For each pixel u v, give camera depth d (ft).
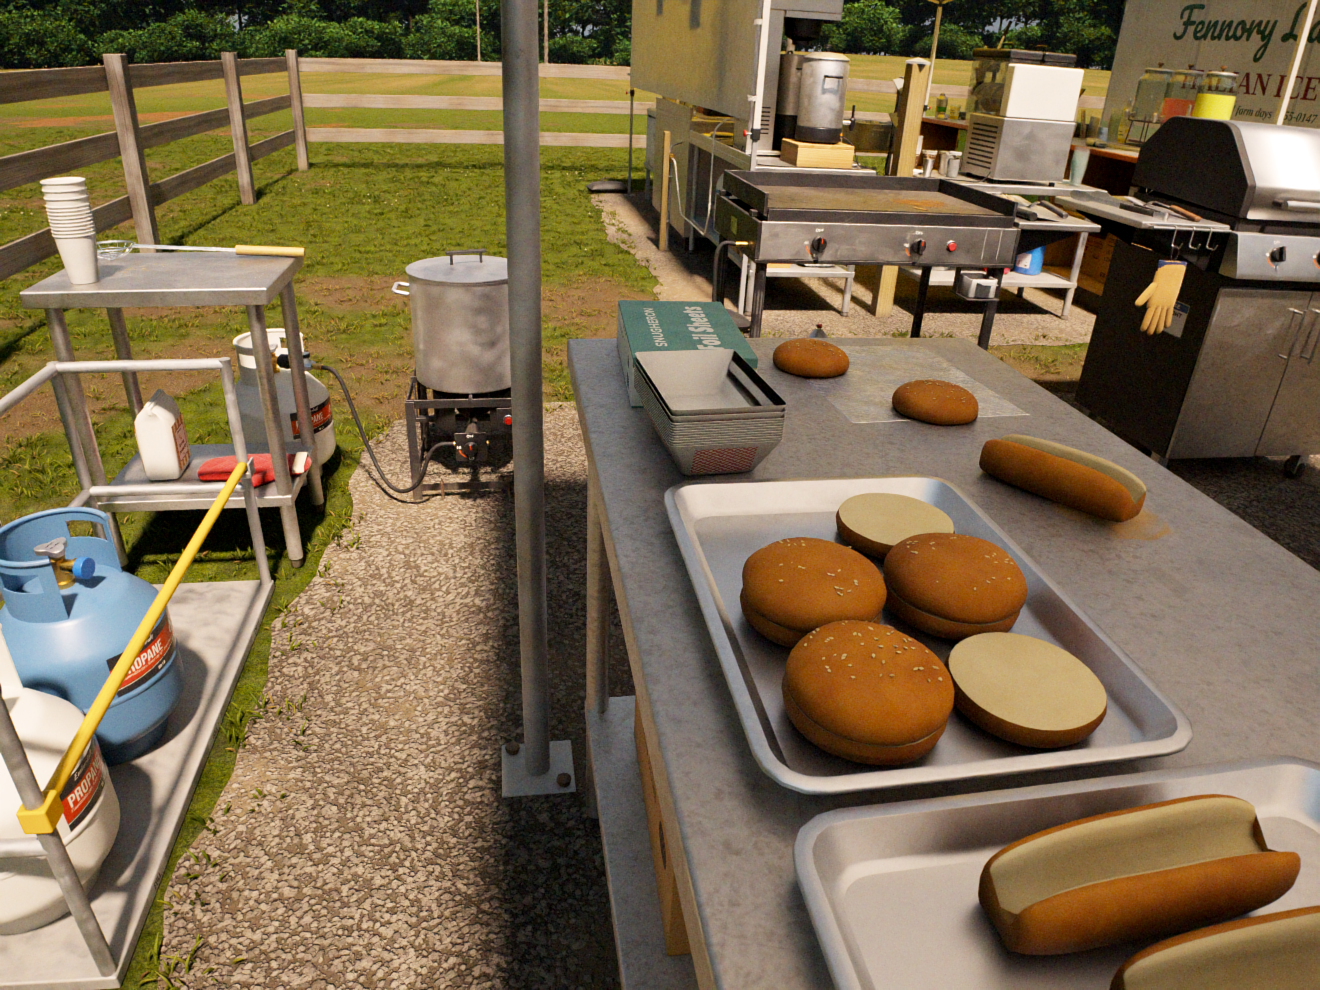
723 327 3.467
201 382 11.363
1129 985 1.134
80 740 3.885
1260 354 8.918
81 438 6.619
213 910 4.454
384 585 7.283
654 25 21.667
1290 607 2.155
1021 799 1.440
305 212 22.733
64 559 4.859
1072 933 1.197
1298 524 9.040
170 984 4.040
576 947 4.397
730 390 2.945
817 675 1.606
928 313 16.108
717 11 15.227
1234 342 8.795
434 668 6.348
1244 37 21.769
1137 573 2.278
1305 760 1.538
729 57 14.512
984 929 1.297
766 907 1.329
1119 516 2.444
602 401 3.222
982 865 1.406
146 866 4.573
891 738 1.533
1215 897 1.217
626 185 29.252
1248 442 9.437
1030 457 2.617
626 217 23.899
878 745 1.542
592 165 34.359
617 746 4.459
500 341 8.224
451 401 8.269
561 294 16.134
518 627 6.848
